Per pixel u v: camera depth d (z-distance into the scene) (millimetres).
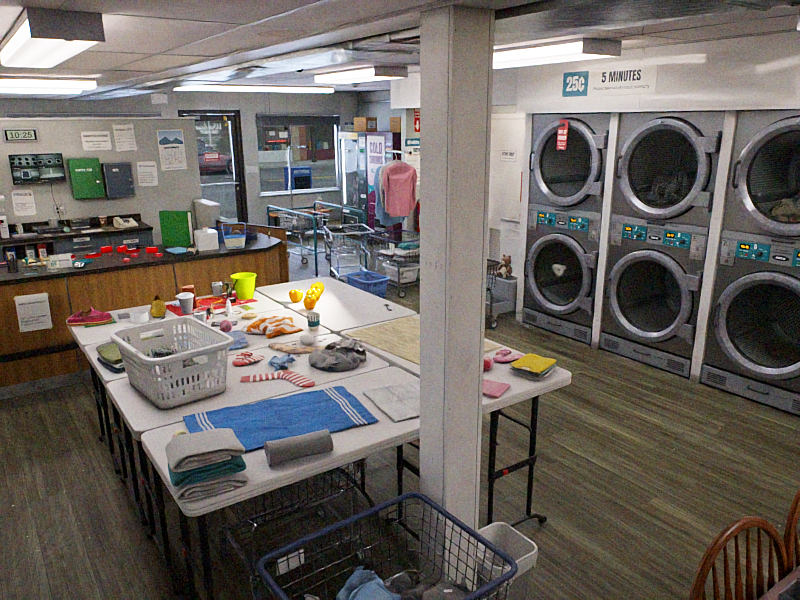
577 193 5617
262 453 2313
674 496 3504
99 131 6977
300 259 9571
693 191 4702
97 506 3460
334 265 9155
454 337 2155
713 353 4850
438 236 2089
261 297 4358
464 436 2298
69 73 4437
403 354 3253
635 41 4345
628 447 4029
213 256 5451
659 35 4048
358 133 10348
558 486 3609
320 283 4372
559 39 4198
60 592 2829
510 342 5938
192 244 5370
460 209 2038
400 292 7411
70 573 2948
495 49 4736
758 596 1785
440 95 1959
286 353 3305
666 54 4595
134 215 7374
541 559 3013
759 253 4396
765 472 3732
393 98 7446
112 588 2851
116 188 7139
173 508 3436
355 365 3090
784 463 3826
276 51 3043
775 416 4427
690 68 4467
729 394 4784
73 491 3603
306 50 3015
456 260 2079
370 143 10092
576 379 5084
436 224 2087
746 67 4159
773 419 4383
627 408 4569
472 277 2138
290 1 1837
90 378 5143
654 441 4100
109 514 3389
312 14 2067
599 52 4205
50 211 6890
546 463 3850
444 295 2117
